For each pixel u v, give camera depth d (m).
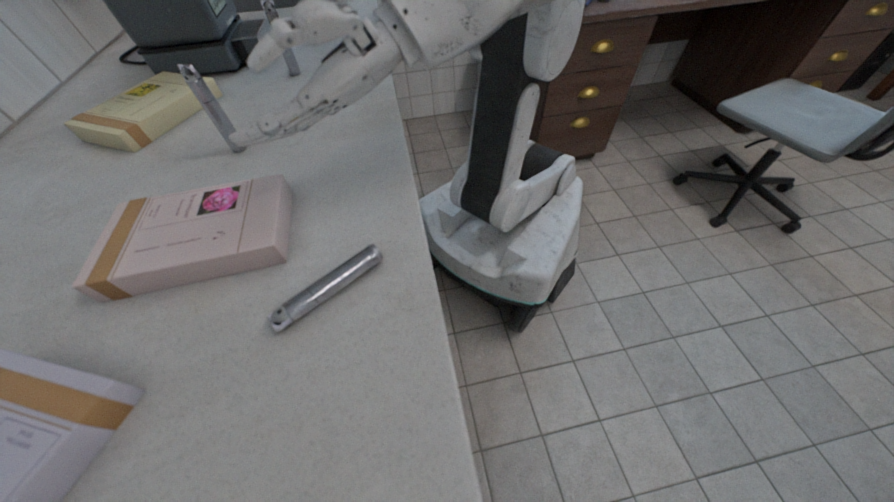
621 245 1.462
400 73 1.956
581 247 1.463
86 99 0.585
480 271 1.016
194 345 0.284
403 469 0.222
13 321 0.306
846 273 1.327
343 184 0.410
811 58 1.574
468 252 1.065
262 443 0.235
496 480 0.947
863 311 1.223
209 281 0.325
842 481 0.915
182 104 0.516
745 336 1.182
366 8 0.846
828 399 1.044
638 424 1.021
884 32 1.545
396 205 0.383
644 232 1.503
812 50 1.540
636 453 0.974
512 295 1.029
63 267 0.344
